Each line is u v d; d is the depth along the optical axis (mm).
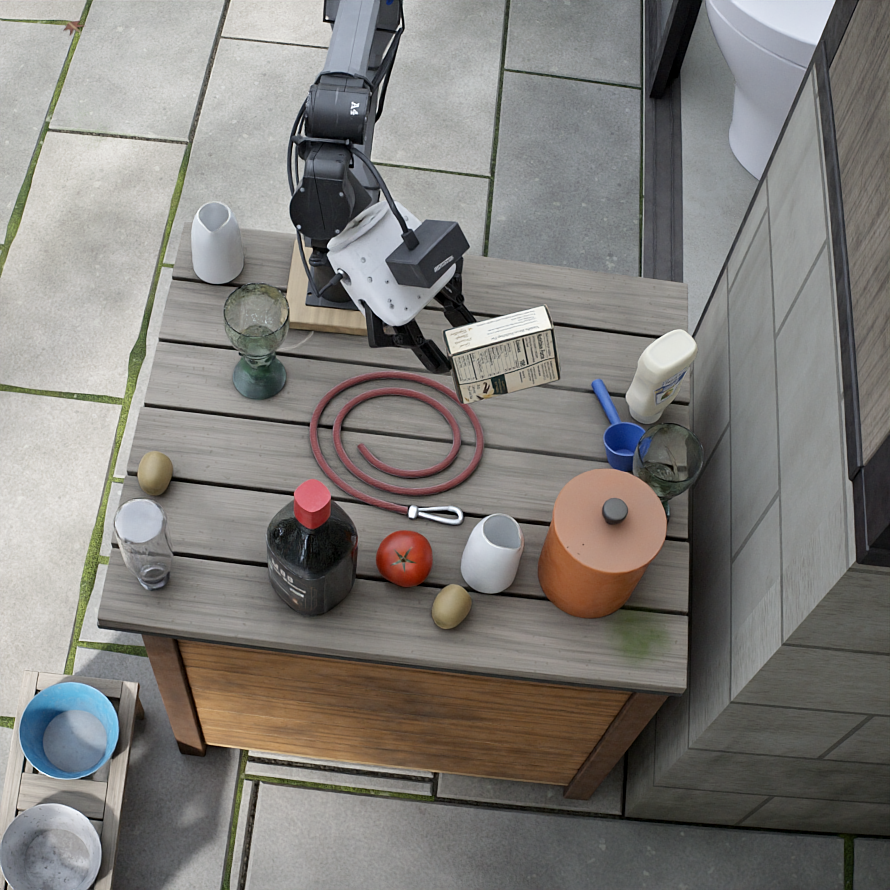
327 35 2837
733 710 1611
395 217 1361
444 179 2675
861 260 1293
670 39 2658
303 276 1753
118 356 2431
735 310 1805
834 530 1287
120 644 2183
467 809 2101
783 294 1570
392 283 1355
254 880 2022
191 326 1727
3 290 2478
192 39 2804
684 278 2609
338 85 1310
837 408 1322
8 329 2439
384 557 1548
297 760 2120
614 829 2103
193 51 2788
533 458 1678
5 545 2244
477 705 1763
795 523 1419
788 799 1956
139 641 2188
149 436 1650
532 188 2683
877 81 1285
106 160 2638
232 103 2727
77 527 2270
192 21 2829
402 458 1663
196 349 1712
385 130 2724
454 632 1564
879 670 1457
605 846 2089
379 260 1348
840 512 1275
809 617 1340
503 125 2755
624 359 1755
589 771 1968
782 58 2356
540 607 1587
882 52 1275
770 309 1623
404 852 2062
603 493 1495
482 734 1876
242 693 1816
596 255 2618
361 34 1386
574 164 2721
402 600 1577
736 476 1698
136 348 2438
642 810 2070
